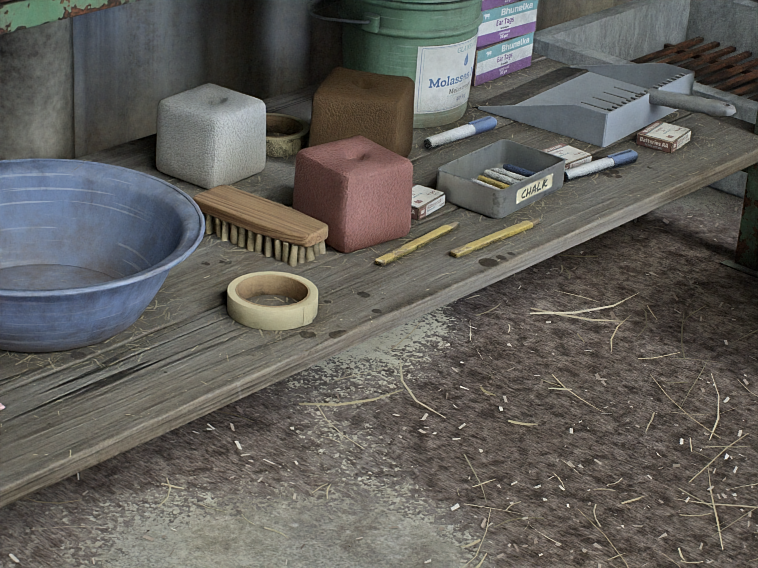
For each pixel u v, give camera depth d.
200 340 1.997
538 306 2.574
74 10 1.589
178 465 2.152
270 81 2.961
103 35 2.683
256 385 1.944
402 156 2.227
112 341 1.983
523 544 2.048
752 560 2.046
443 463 2.190
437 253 2.229
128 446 1.827
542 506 2.118
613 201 2.401
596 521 2.097
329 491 2.122
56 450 1.782
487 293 2.602
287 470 2.157
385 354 2.427
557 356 2.445
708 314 2.581
